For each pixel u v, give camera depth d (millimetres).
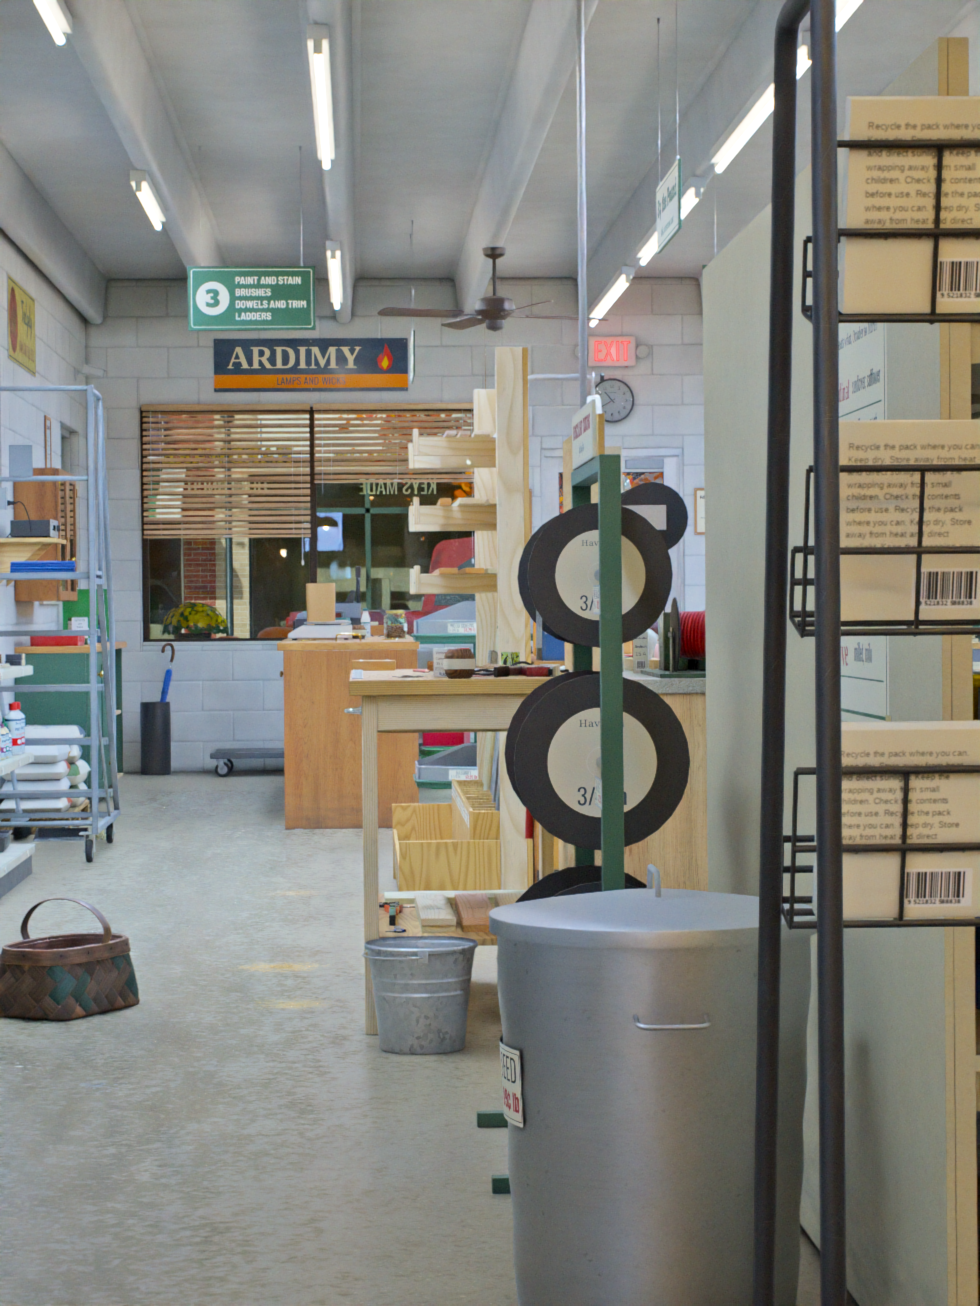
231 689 18416
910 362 3693
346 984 7905
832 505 1655
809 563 4537
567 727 5277
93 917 9707
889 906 1878
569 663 7800
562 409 18504
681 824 6828
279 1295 4329
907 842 1867
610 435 18526
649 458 18619
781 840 1897
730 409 5478
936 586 1829
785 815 4822
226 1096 6104
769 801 1888
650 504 6851
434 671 7135
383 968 6660
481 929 7112
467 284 16922
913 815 1862
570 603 5274
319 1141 5577
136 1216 4905
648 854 6825
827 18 1651
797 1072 4005
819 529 1656
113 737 12571
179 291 18361
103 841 12918
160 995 7719
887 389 3855
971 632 1815
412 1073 6380
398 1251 4617
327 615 14688
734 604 5448
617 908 3981
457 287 18243
